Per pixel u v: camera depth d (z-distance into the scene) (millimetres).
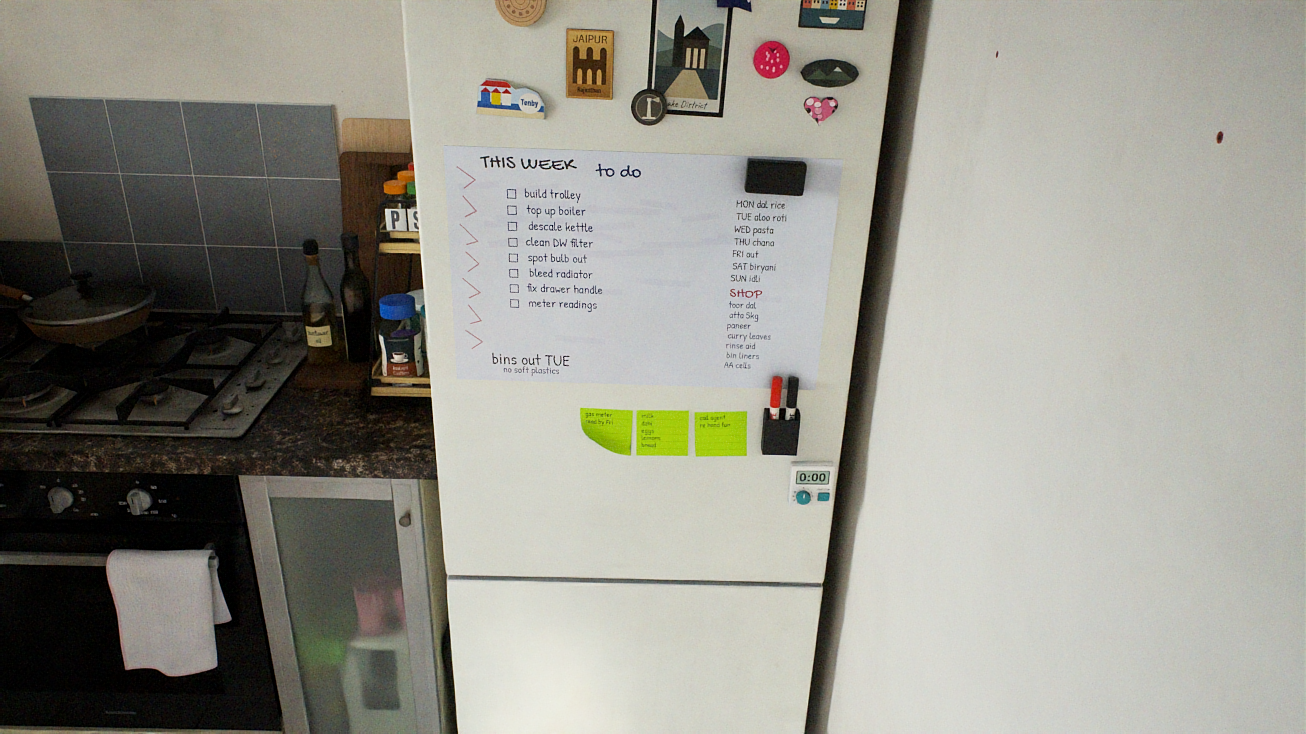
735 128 1195
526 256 1265
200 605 1633
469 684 1584
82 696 1805
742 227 1249
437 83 1171
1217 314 564
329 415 1692
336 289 2086
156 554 1603
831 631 1635
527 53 1156
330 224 2023
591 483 1417
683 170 1216
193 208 2008
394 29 1864
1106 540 690
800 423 1374
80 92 1914
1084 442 727
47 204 2012
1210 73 576
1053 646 772
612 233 1252
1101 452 700
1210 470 567
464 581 1495
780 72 1158
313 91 1914
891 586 1262
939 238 1094
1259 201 528
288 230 2029
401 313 1655
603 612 1520
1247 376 534
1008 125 895
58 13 1850
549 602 1511
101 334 1822
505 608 1516
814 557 1475
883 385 1329
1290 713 493
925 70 1166
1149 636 629
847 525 1532
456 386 1348
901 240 1255
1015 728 844
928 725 1091
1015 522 855
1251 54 538
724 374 1340
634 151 1207
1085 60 741
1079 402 737
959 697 990
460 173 1218
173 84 1908
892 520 1265
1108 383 692
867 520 1401
